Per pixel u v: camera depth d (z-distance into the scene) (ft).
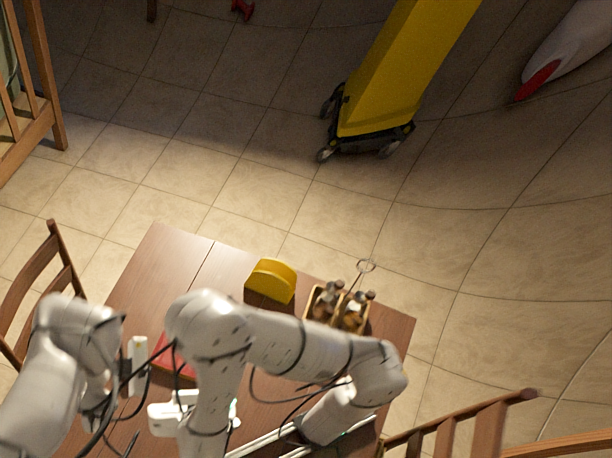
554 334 5.962
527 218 6.516
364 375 2.341
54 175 7.796
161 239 4.088
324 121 7.561
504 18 7.458
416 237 6.659
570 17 6.842
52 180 7.759
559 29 6.891
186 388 3.609
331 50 7.924
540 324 6.022
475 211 6.665
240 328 1.578
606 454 5.466
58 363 1.293
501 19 7.463
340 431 2.968
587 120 6.807
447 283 6.361
